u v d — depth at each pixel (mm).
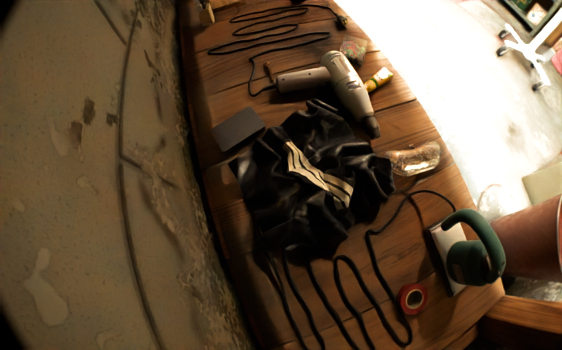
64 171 108
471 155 636
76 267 92
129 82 244
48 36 91
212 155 444
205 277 292
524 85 797
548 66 931
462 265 301
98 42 171
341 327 331
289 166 411
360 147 420
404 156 417
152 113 305
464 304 335
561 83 881
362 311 353
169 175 309
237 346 269
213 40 569
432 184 426
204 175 430
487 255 276
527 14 1039
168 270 208
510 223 439
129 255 159
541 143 669
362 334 328
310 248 372
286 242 371
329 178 398
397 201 414
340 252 383
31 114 80
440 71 764
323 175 419
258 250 383
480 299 334
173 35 551
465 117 689
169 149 340
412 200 415
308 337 329
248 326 362
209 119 474
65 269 82
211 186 422
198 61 539
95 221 128
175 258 235
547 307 192
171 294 191
